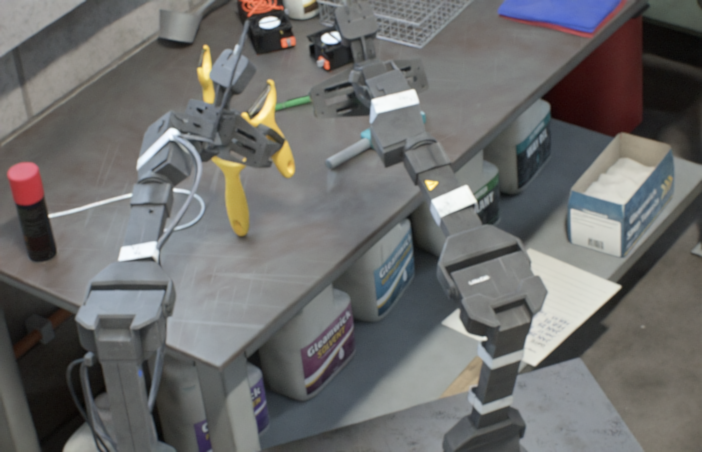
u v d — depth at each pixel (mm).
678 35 4560
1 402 2894
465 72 2887
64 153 2805
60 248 2607
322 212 2620
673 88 4366
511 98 2815
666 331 3656
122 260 2164
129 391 2100
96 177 2744
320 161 2724
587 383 2570
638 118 4183
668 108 4299
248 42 3023
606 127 4124
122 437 2137
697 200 3998
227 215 2635
